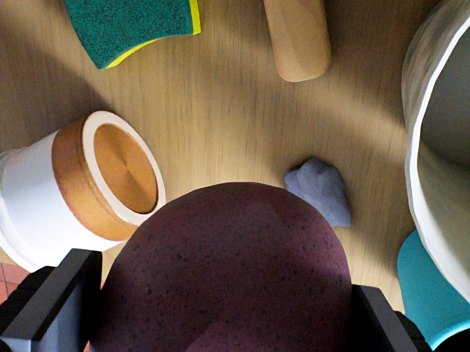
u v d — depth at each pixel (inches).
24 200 11.82
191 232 3.58
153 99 14.05
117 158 12.76
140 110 14.31
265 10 12.26
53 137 12.25
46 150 11.97
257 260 3.37
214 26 12.76
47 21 14.02
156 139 14.53
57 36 14.11
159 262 3.53
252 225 3.53
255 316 3.25
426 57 7.24
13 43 14.60
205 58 13.16
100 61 12.88
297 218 3.70
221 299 3.27
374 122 12.59
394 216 13.43
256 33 12.54
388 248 13.85
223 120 13.71
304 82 12.68
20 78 15.00
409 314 10.94
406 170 6.19
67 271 3.75
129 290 3.60
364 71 12.18
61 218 11.70
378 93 12.29
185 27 11.90
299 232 3.60
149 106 14.17
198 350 3.25
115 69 14.02
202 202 3.84
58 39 14.14
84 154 11.32
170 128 14.26
